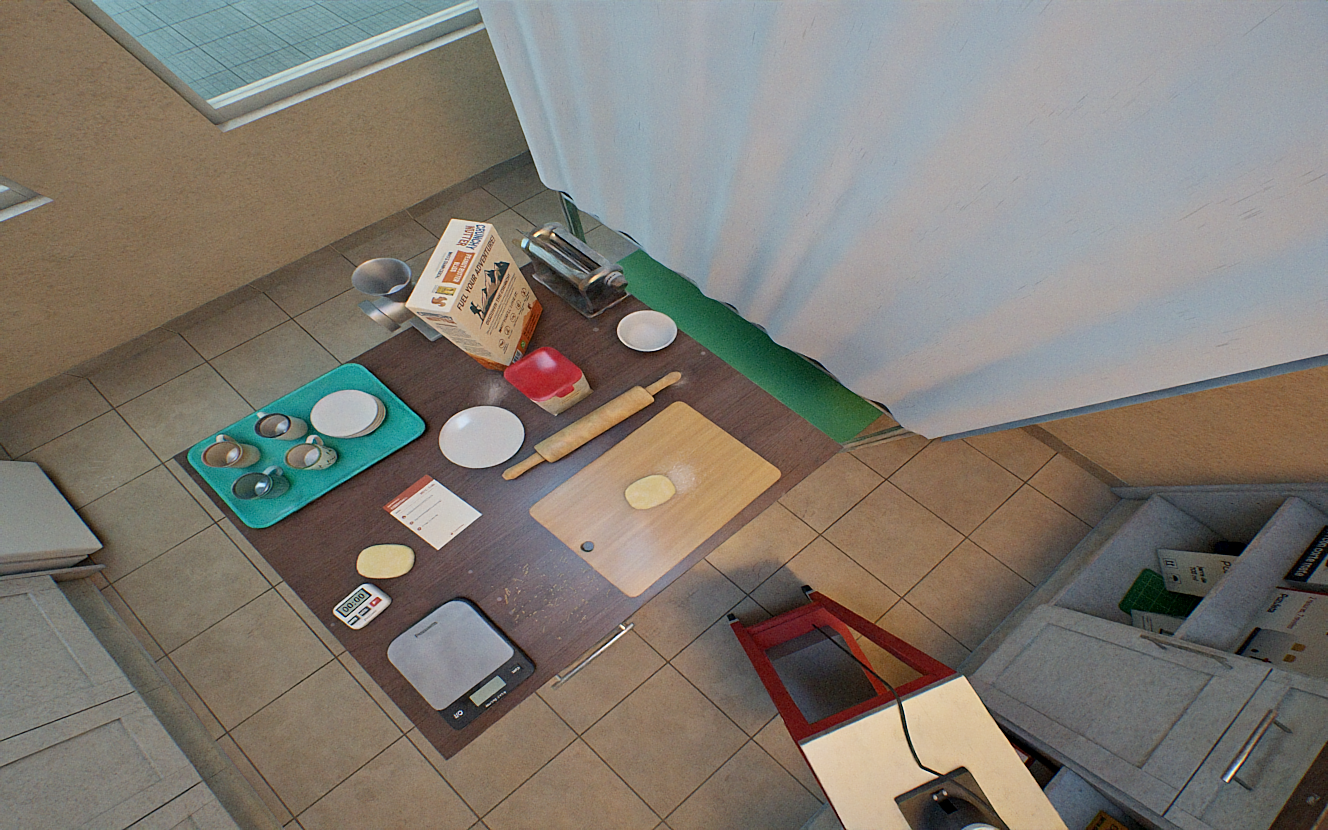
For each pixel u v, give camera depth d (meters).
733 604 1.577
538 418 0.864
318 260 1.989
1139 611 1.422
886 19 0.403
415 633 0.715
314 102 1.497
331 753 1.398
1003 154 0.435
